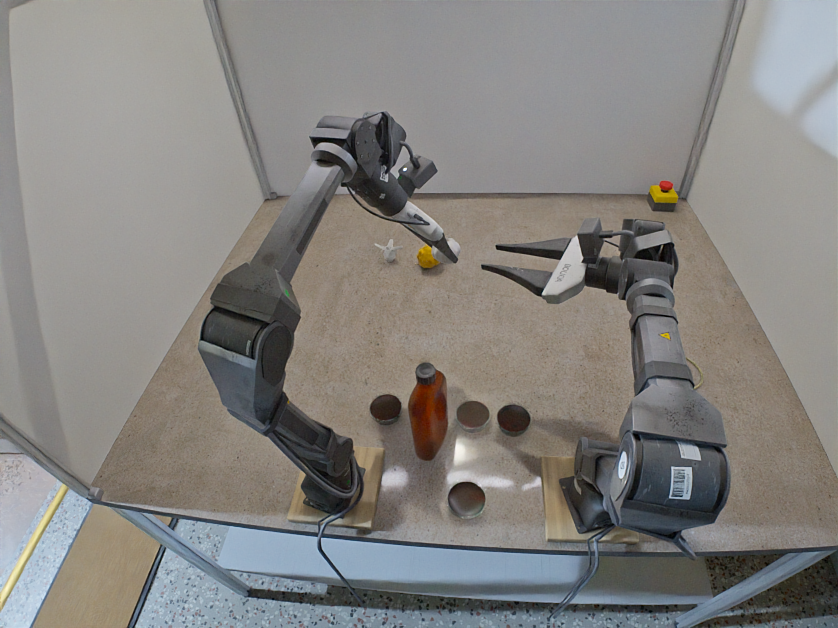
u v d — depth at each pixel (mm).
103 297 844
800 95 808
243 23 1159
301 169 1470
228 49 1212
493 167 1399
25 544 1477
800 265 834
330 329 1065
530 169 1390
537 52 1147
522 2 1066
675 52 1098
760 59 935
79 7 725
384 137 587
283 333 462
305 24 1152
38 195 687
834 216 734
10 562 1425
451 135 1339
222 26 1167
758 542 647
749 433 786
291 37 1178
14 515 1561
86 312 802
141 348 957
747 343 939
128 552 1452
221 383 473
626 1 1032
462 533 710
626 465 366
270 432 493
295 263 486
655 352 435
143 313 962
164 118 999
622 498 362
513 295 1105
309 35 1171
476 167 1405
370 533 720
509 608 1288
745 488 713
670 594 1080
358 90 1269
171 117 1024
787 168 868
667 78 1148
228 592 1363
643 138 1276
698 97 1170
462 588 1146
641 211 1333
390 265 1223
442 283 1155
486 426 850
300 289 1178
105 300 850
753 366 894
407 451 825
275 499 772
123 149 878
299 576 1192
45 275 709
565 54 1142
